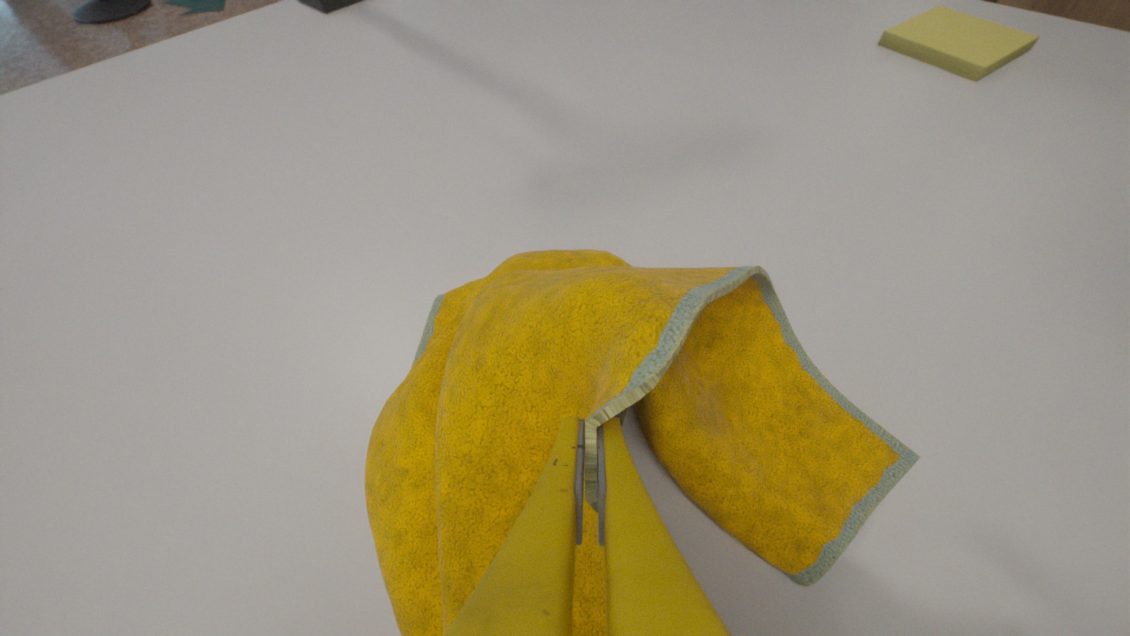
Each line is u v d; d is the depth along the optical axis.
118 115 0.350
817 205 0.263
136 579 0.161
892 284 0.227
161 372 0.211
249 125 0.336
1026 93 0.325
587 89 0.350
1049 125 0.302
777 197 0.269
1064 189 0.264
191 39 0.429
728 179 0.280
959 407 0.188
